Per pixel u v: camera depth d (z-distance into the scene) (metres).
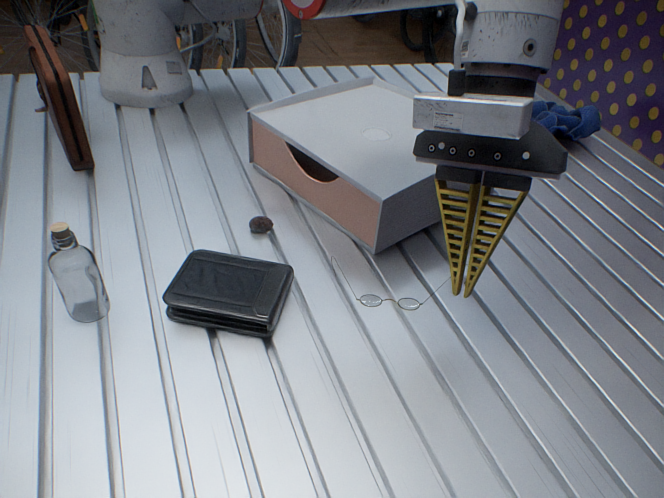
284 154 0.678
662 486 0.453
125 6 0.748
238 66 2.231
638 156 0.912
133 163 0.721
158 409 0.452
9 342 0.485
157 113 0.831
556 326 0.582
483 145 0.458
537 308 0.600
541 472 0.449
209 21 0.838
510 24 0.397
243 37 2.185
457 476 0.438
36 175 0.676
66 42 2.940
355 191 0.607
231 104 0.882
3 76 0.863
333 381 0.509
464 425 0.477
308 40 3.392
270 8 2.740
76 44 2.936
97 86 0.875
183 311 0.522
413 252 0.648
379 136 0.694
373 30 3.680
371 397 0.486
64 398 0.450
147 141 0.767
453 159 0.476
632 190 0.823
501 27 0.399
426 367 0.519
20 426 0.427
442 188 0.502
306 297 0.571
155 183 0.693
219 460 0.425
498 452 0.459
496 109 0.386
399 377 0.506
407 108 0.765
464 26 0.423
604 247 0.702
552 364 0.540
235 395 0.472
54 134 0.752
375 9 0.447
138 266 0.576
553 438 0.476
